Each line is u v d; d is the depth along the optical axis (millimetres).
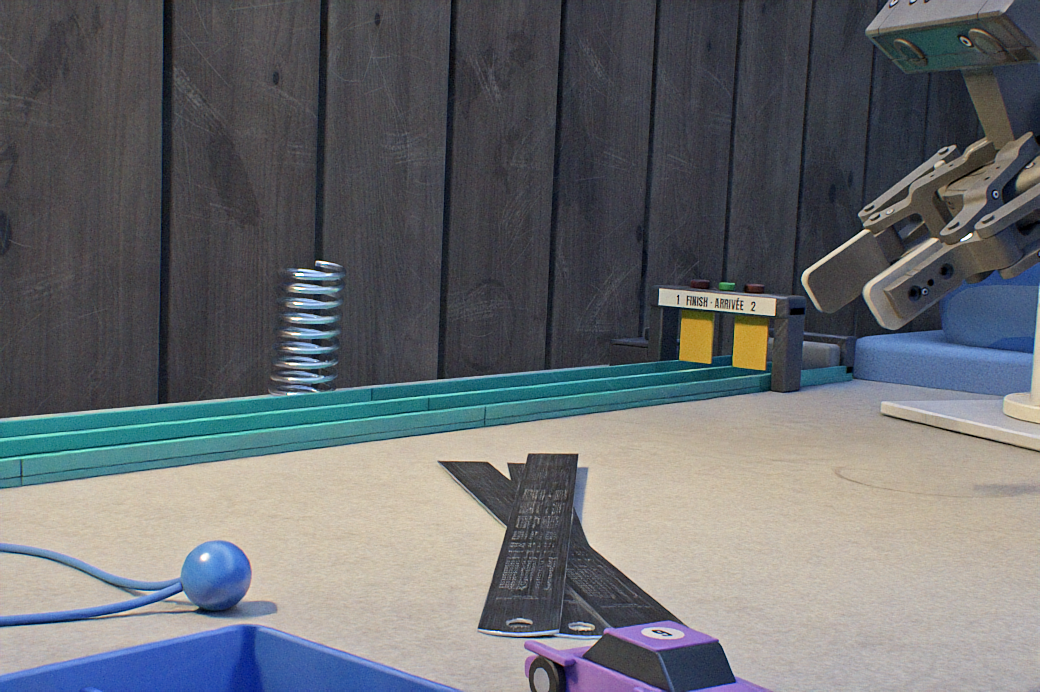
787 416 1045
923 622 545
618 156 1583
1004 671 493
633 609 534
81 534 617
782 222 1832
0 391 1085
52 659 461
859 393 1191
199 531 630
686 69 1656
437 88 1377
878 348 1653
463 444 870
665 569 602
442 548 619
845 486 797
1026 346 1595
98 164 1125
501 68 1437
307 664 378
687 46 1653
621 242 1601
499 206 1454
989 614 561
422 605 534
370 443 860
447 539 635
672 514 706
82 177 1116
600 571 585
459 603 539
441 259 1402
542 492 715
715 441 924
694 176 1688
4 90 1066
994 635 534
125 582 535
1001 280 1601
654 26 1606
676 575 593
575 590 555
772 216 1815
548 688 433
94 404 1142
